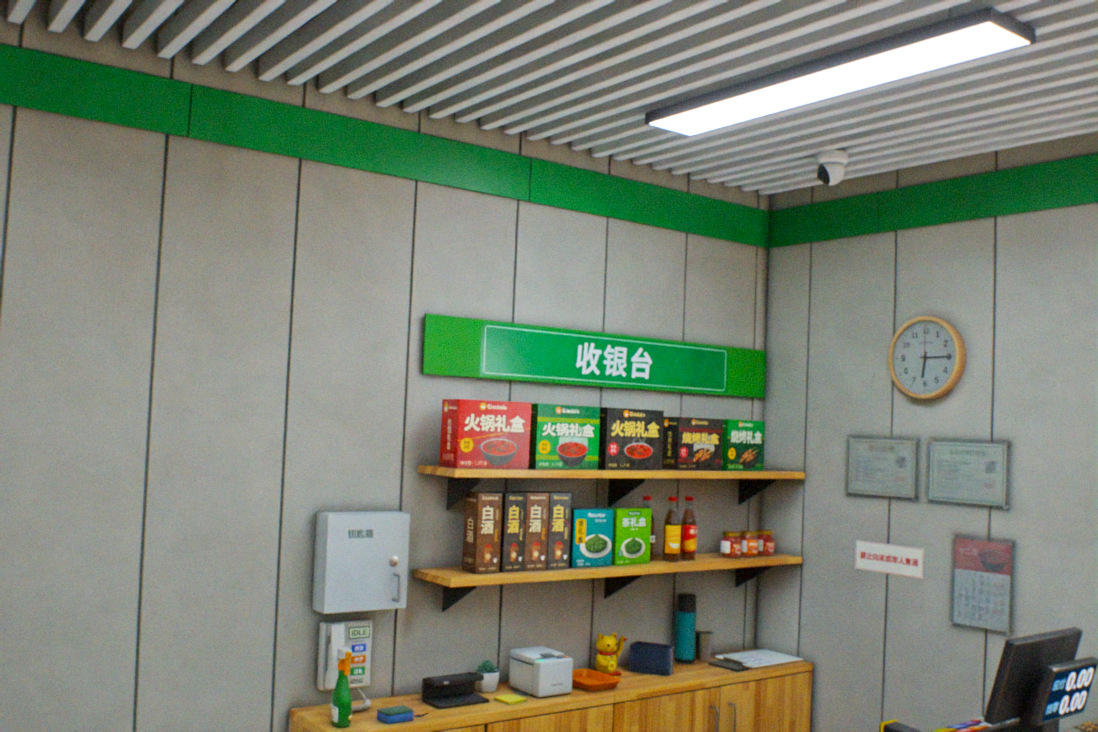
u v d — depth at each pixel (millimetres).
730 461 4080
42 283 2807
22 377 2774
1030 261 3530
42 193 2809
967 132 3430
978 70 2857
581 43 2845
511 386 3707
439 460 3530
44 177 2812
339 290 3325
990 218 3661
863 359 4065
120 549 2917
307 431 3254
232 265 3121
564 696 3486
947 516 3727
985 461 3611
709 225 4282
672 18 2574
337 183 3325
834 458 4148
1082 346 3367
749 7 2498
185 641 3019
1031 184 3533
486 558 3413
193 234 3052
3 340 2747
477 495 3407
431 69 3104
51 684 2801
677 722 3712
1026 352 3523
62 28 2789
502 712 3274
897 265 3964
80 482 2857
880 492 3952
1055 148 3478
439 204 3545
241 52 2978
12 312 2761
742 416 4391
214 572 3074
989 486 3592
